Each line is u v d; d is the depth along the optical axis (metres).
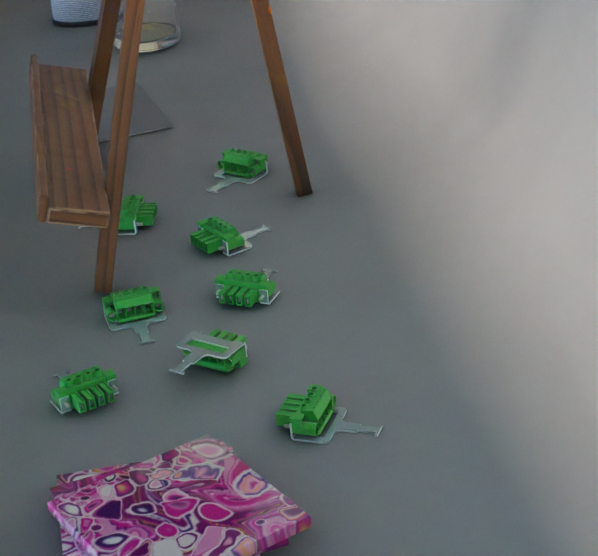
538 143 1.094
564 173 1.046
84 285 1.082
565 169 1.047
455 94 1.238
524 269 1.011
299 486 0.854
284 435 0.900
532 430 0.879
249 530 0.781
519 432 0.881
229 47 1.515
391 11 1.435
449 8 1.326
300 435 0.896
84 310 1.049
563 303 0.959
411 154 1.215
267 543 0.779
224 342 0.961
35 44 1.565
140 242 1.138
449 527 0.814
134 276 1.090
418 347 0.979
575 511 0.811
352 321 1.015
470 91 1.220
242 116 1.348
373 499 0.840
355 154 1.250
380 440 0.890
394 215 1.144
